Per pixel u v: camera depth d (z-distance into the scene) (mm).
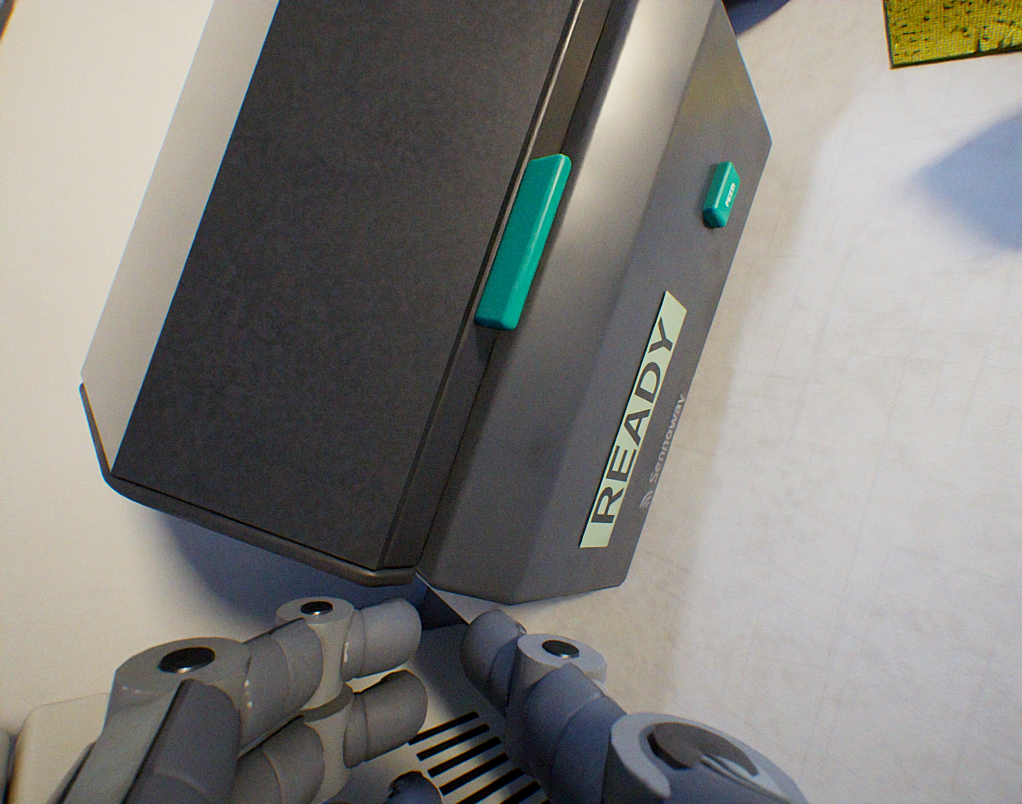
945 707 110
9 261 242
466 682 340
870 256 144
